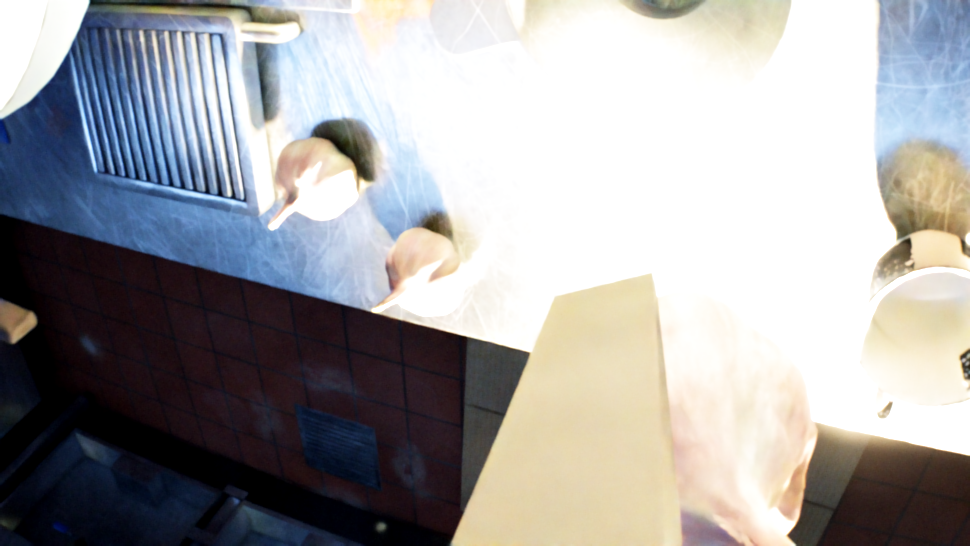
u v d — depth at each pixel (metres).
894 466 1.540
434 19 0.382
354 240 0.567
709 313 0.139
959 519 1.543
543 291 0.529
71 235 2.172
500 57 0.451
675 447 0.128
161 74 0.527
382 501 2.255
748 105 0.412
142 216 0.643
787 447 0.131
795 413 0.133
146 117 0.555
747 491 0.125
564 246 0.504
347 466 2.227
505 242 0.520
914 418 0.471
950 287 0.403
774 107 0.406
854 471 1.586
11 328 0.368
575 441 0.094
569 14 0.378
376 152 0.519
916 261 0.367
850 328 0.457
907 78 0.369
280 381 2.133
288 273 0.611
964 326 0.400
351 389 2.036
